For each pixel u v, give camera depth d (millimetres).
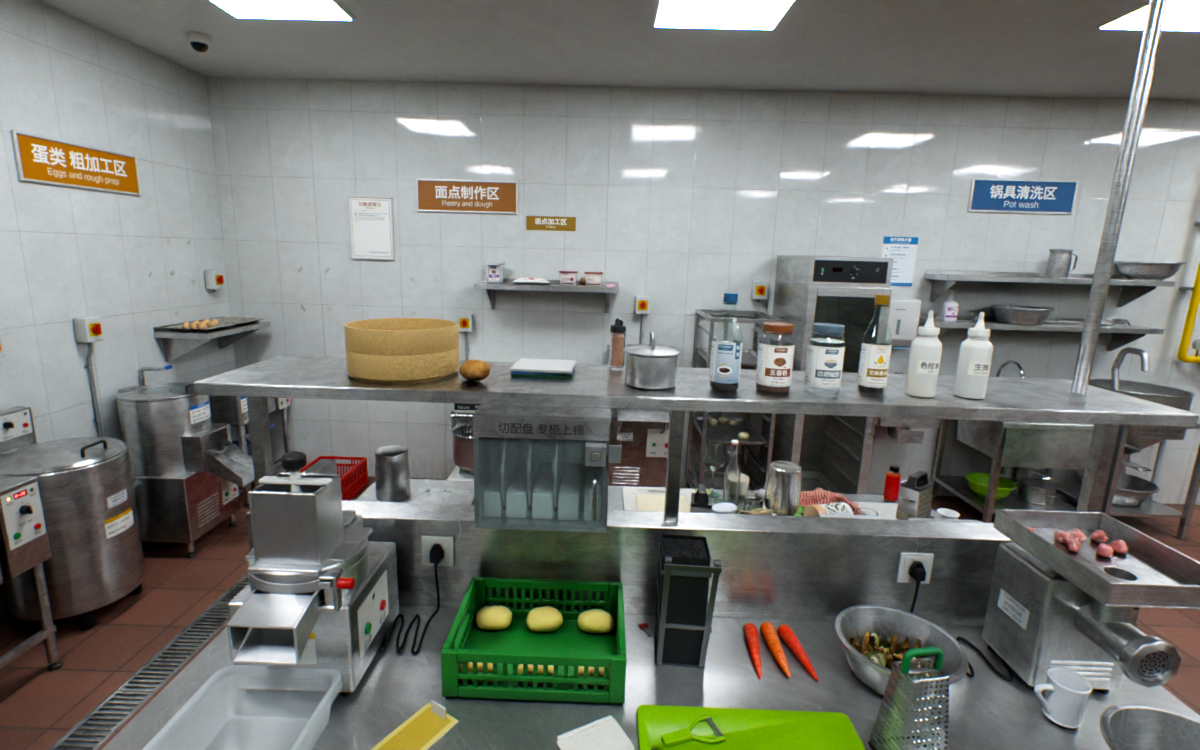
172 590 2999
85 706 2236
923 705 1173
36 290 2848
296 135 4066
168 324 3719
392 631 1469
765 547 1544
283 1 2714
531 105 3993
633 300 4250
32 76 2795
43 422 2904
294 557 1211
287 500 1185
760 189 4074
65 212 2987
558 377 1505
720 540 1543
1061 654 1312
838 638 1374
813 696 1308
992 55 3176
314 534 1200
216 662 1362
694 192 4087
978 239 4111
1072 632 1300
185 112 3810
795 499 1986
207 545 3457
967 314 4220
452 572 1579
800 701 1292
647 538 1546
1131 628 1194
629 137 4022
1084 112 3929
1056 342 4247
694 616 1368
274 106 4030
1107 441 1499
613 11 2743
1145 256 4111
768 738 1165
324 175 4117
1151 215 4054
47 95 2872
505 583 1521
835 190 4064
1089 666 1317
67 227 3001
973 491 4073
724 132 4003
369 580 1326
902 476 4481
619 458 1247
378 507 1609
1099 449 1507
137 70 3413
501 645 1431
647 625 1538
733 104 3965
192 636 2654
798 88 3884
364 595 1299
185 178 3829
